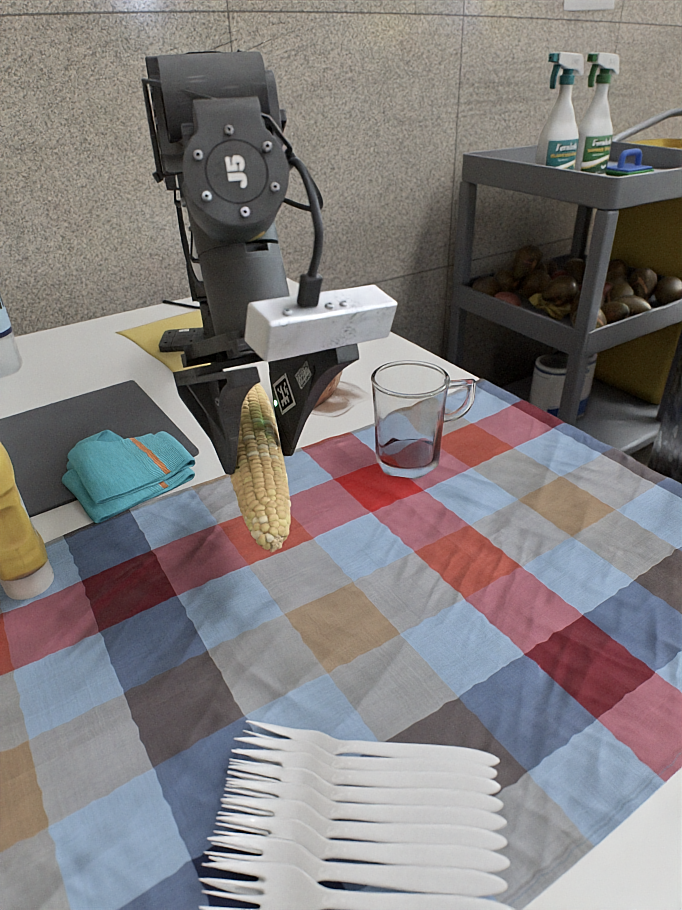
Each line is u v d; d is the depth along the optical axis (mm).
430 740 393
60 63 1002
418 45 1345
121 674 441
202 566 535
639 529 561
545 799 358
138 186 1166
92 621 484
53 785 372
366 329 359
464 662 444
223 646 461
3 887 322
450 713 409
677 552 533
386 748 371
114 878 327
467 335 1883
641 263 1737
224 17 1107
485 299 1573
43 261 1134
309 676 437
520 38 1483
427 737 395
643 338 1815
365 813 337
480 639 461
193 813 357
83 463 618
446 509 592
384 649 456
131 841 343
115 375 866
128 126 1106
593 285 1285
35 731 403
